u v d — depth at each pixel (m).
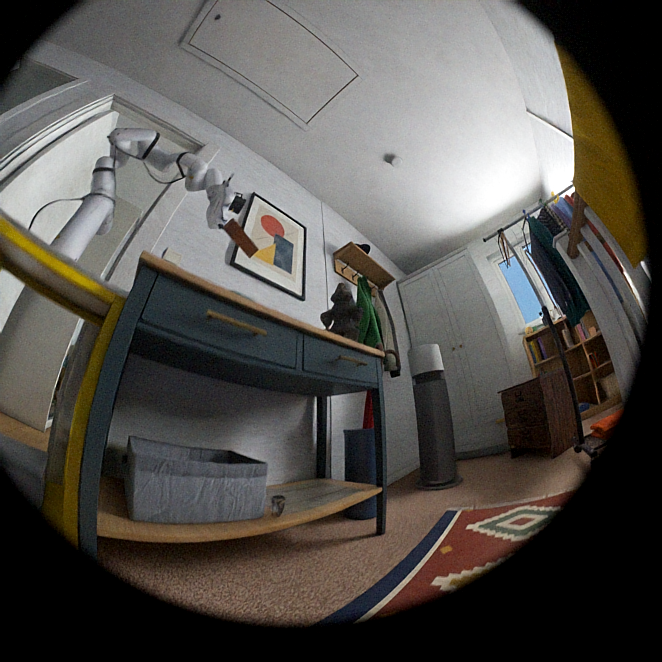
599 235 0.418
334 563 0.319
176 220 0.989
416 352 1.370
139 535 0.170
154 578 0.148
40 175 0.667
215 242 1.102
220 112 1.509
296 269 1.431
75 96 0.719
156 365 0.669
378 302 1.829
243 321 0.563
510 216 2.095
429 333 2.062
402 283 2.588
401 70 1.159
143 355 0.594
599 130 0.132
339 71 1.232
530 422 0.739
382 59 1.116
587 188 0.269
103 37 0.744
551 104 0.718
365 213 2.345
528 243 1.917
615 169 0.143
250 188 1.512
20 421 0.572
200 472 0.353
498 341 1.465
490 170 1.689
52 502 0.146
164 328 0.418
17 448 0.161
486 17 0.586
